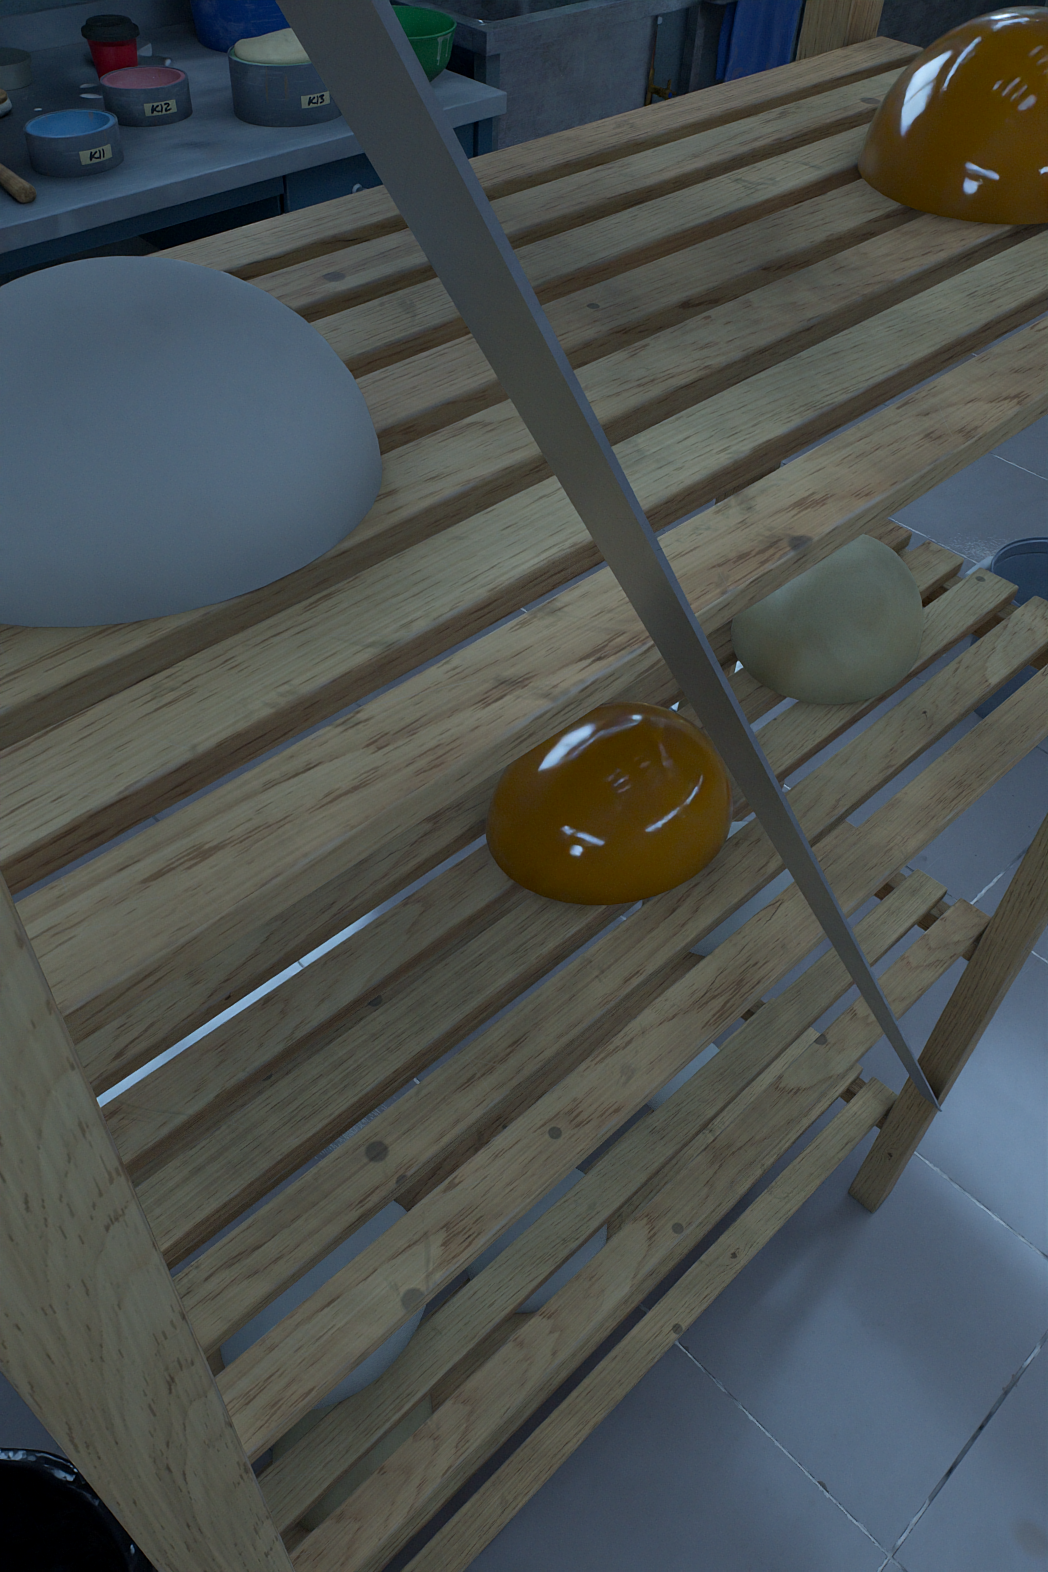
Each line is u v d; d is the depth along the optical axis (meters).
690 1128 1.034
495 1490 1.149
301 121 1.982
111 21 1.997
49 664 0.363
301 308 0.536
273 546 0.388
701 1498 1.329
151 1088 0.654
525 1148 0.638
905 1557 1.297
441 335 0.533
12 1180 0.225
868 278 0.578
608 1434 1.370
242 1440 0.536
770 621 0.890
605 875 0.738
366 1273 0.589
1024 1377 1.430
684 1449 1.362
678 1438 1.370
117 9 2.266
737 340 0.528
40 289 0.367
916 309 0.556
